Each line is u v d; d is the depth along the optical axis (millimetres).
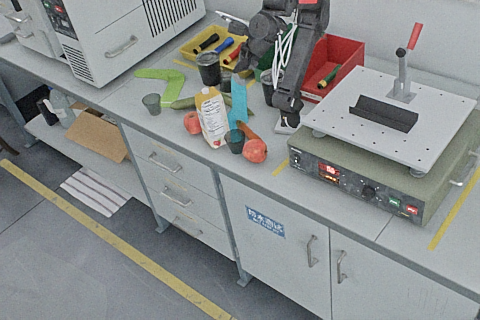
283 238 1663
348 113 1369
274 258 1802
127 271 2288
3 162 2966
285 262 1765
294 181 1457
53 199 2686
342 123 1343
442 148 1229
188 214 2086
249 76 1865
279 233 1658
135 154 2052
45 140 2820
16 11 1747
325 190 1417
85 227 2514
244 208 1710
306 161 1403
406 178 1248
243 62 1418
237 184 1636
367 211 1344
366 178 1283
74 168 2844
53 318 2164
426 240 1255
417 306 1401
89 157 2663
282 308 2053
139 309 2139
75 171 2825
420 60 1755
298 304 2056
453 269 1187
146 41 1988
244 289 2140
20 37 2159
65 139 2801
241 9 2173
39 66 2124
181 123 1720
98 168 2591
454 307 1293
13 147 3058
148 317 2106
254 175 1496
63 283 2288
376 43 1830
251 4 2115
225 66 1862
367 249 1385
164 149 1842
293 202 1404
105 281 2265
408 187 1226
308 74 1777
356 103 1382
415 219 1259
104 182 2724
